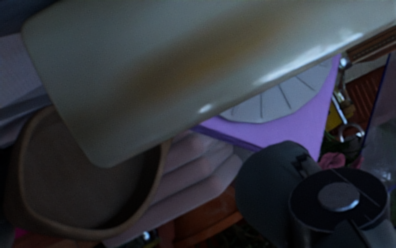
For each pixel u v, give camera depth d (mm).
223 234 2309
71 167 429
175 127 191
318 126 780
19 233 550
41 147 420
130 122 192
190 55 189
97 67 191
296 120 769
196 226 2268
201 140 1050
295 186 133
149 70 190
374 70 2289
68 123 194
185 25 188
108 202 436
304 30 191
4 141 519
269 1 189
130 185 447
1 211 421
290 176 135
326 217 126
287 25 190
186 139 1043
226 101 190
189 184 1055
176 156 1040
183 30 189
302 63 191
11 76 272
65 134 432
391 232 126
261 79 190
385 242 123
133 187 448
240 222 2776
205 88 190
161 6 188
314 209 127
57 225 395
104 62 190
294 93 766
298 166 139
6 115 378
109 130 193
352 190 130
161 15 188
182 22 188
